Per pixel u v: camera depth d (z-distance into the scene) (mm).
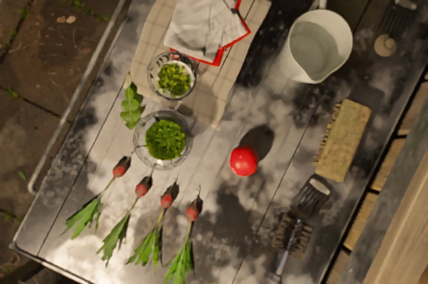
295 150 854
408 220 377
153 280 846
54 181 849
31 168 1729
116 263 847
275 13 859
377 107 852
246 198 850
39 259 842
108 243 848
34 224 847
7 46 1741
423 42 848
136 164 852
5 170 1729
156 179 851
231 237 848
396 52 855
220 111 853
